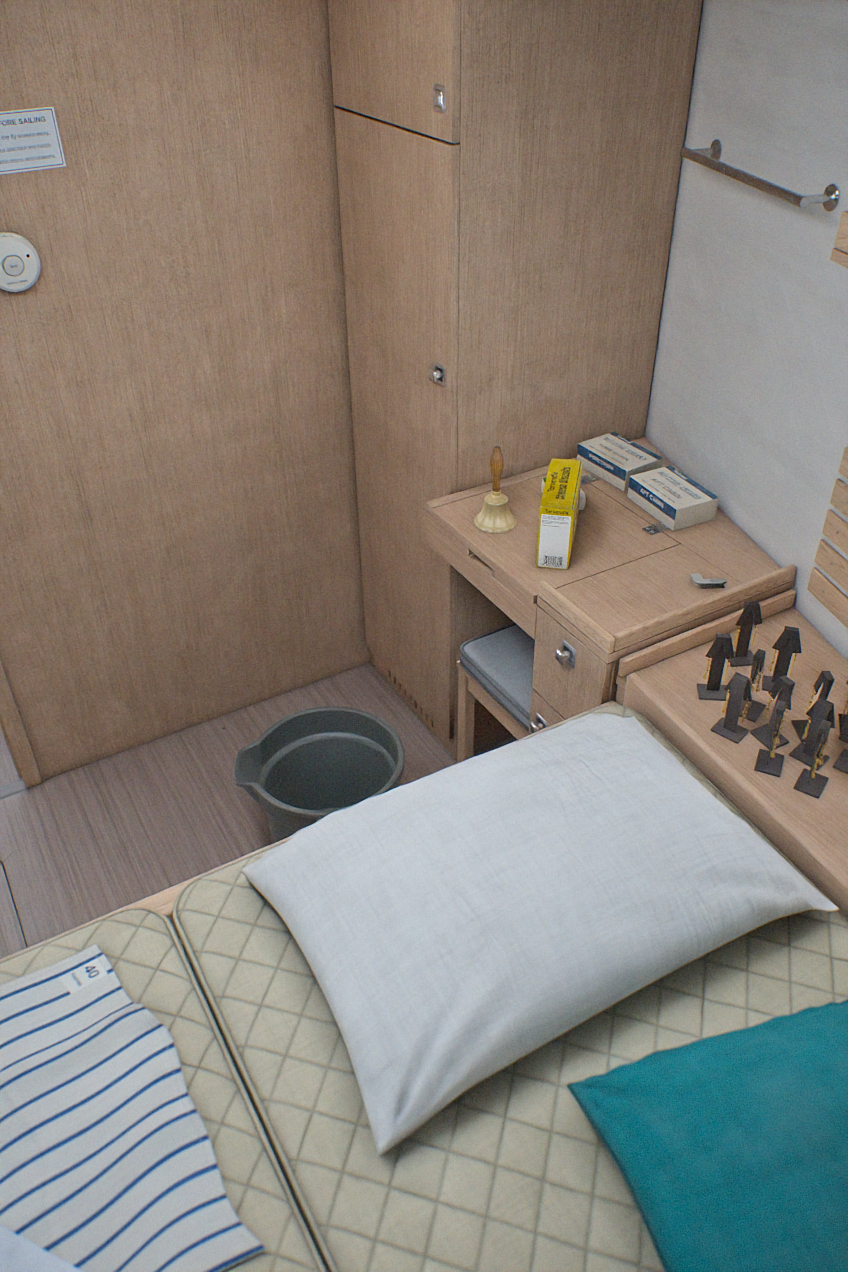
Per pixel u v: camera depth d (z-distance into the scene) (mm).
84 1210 939
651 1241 917
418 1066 982
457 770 1238
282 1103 1030
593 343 1977
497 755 1255
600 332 1971
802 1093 902
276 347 2136
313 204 2012
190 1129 995
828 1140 868
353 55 1790
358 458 2352
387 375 2077
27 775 2376
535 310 1862
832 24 1409
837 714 1513
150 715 2486
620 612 1657
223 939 1190
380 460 2244
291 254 2044
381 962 1041
